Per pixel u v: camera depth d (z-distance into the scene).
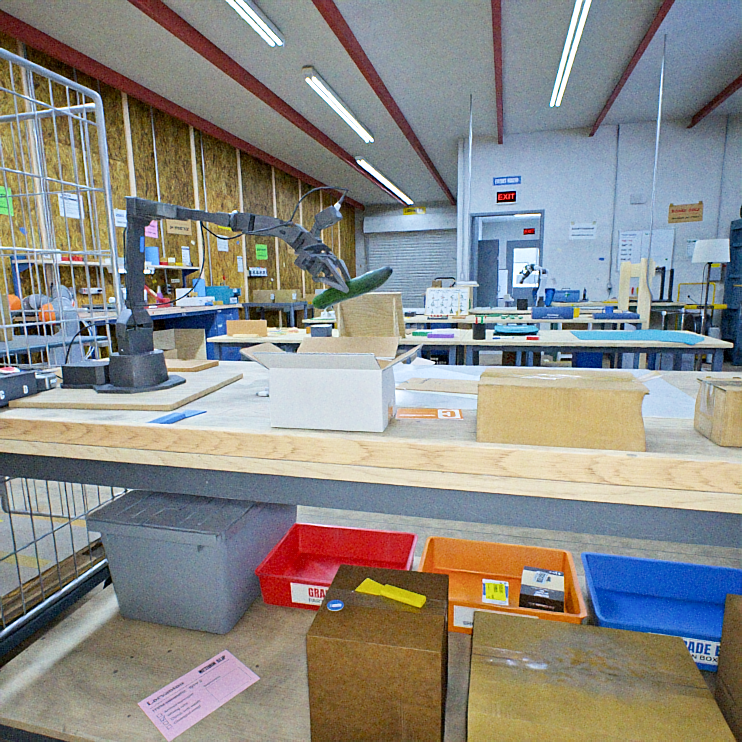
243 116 6.357
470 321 4.791
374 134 7.233
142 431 0.806
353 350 1.022
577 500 0.681
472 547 1.540
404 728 0.899
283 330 3.964
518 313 5.447
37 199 4.478
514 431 0.791
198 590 1.278
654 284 7.206
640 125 6.914
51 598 1.481
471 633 1.276
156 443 0.803
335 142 7.601
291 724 1.030
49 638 1.298
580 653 0.960
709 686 1.105
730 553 2.083
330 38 4.387
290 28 4.203
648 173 6.988
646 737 0.782
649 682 0.888
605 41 4.542
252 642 1.269
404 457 0.701
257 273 8.396
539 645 0.983
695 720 0.810
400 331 3.335
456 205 13.131
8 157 4.218
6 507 2.049
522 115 6.529
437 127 6.964
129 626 1.338
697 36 4.482
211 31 4.227
